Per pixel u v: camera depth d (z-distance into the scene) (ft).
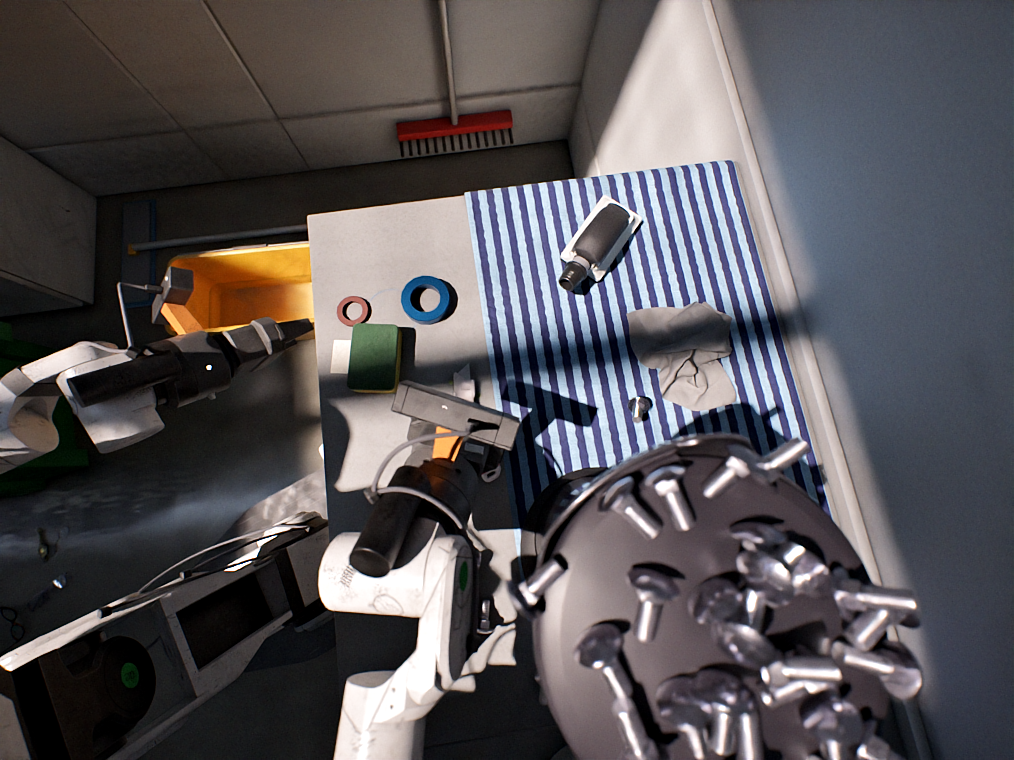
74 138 4.384
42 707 1.361
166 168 4.953
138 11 3.344
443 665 1.030
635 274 2.125
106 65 3.713
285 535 2.527
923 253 1.425
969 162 1.264
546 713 1.760
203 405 4.778
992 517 1.333
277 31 3.640
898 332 1.546
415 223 2.173
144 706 1.694
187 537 4.513
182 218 5.208
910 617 0.807
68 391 1.552
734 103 2.251
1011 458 1.263
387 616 1.825
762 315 2.089
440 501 1.312
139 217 5.142
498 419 1.339
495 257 2.137
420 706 1.017
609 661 0.766
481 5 3.672
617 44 3.558
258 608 2.282
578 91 4.719
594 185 2.209
